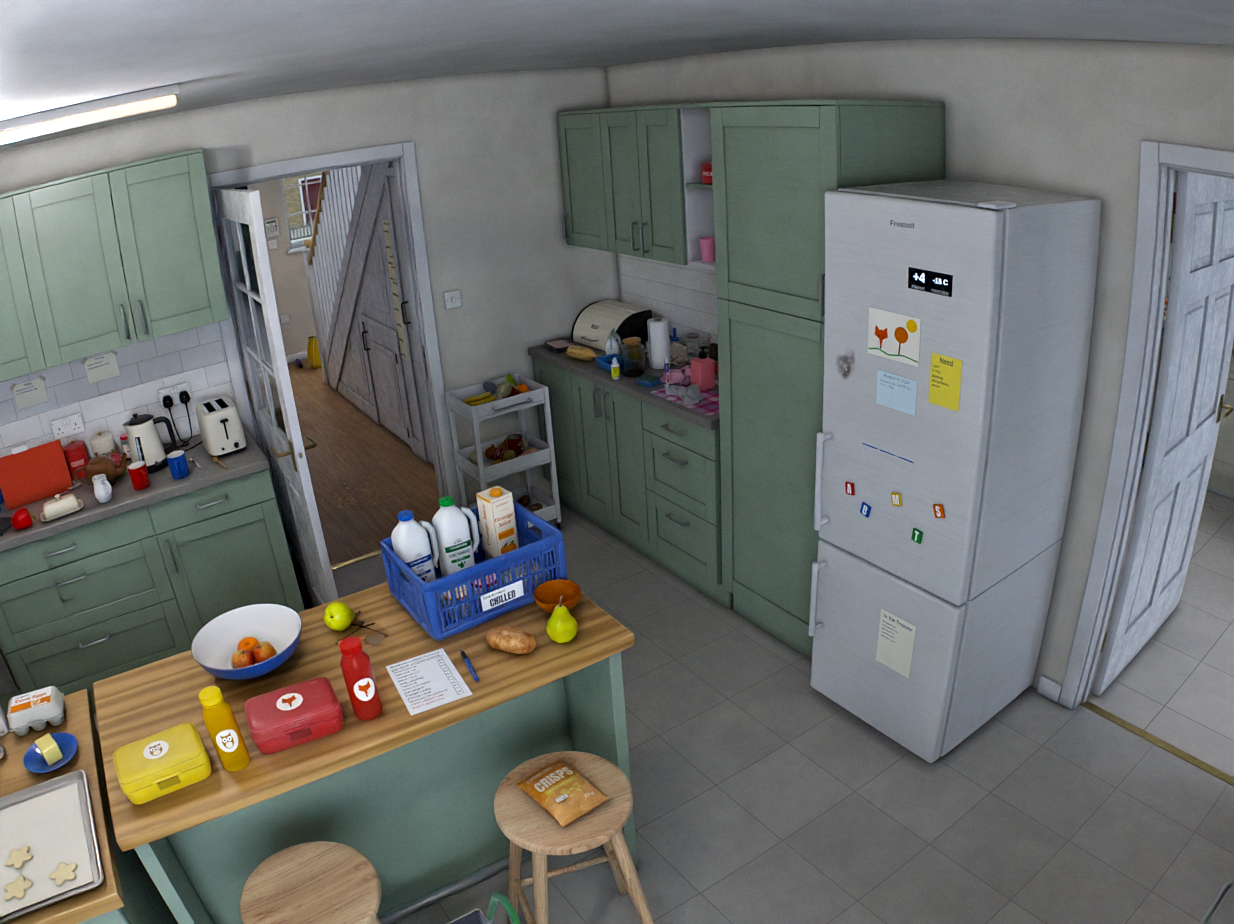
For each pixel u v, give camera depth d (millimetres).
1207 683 2887
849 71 2973
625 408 3883
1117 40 2062
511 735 2333
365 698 1766
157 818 1490
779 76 3272
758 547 3356
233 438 3326
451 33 2001
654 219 3747
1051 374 2360
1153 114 2067
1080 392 2516
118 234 2886
